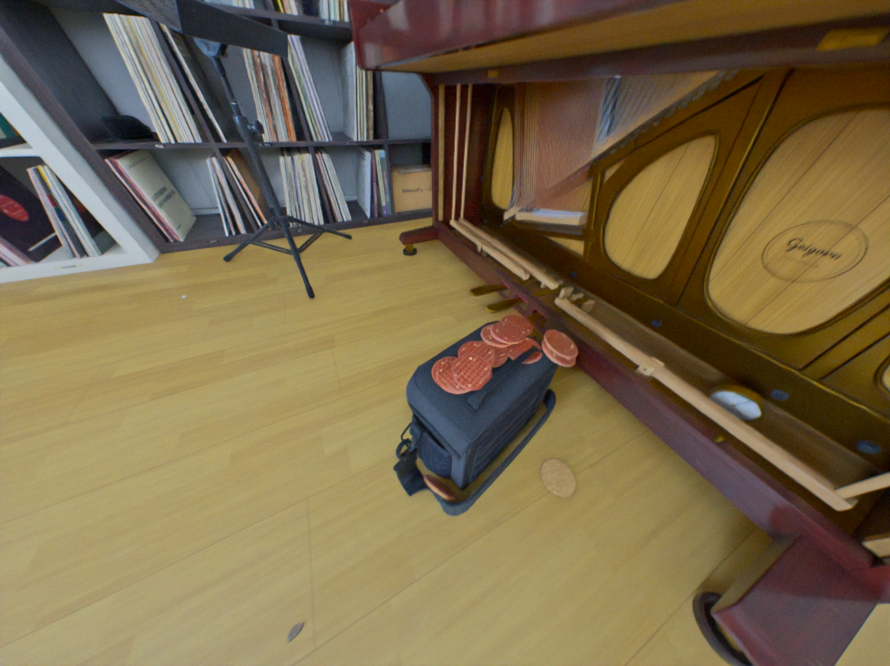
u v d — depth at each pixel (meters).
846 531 0.417
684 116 0.545
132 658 0.361
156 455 0.550
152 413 0.619
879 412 0.446
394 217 1.546
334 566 0.425
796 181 0.467
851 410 0.465
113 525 0.465
